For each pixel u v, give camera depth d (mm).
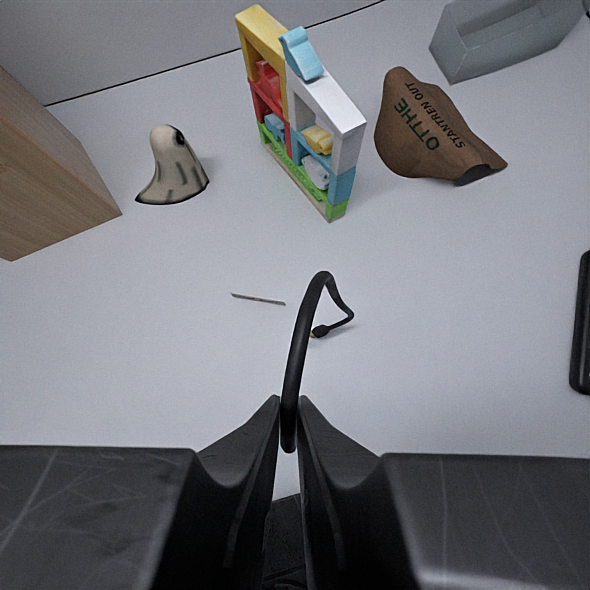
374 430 430
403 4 538
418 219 476
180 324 466
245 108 520
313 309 137
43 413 454
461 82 510
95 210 466
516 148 487
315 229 481
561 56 508
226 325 462
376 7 540
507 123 495
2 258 478
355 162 361
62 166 380
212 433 439
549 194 473
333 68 525
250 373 450
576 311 437
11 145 335
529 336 441
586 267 439
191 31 496
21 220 428
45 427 450
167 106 528
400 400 435
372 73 520
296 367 130
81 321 473
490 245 464
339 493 57
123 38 481
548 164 481
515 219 469
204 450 85
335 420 434
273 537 390
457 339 445
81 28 460
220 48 531
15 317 479
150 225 494
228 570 53
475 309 450
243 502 64
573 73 503
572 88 499
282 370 448
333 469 74
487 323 446
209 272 477
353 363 445
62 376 461
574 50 508
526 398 428
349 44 531
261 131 472
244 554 65
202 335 462
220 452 84
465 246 466
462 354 441
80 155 477
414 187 484
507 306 449
